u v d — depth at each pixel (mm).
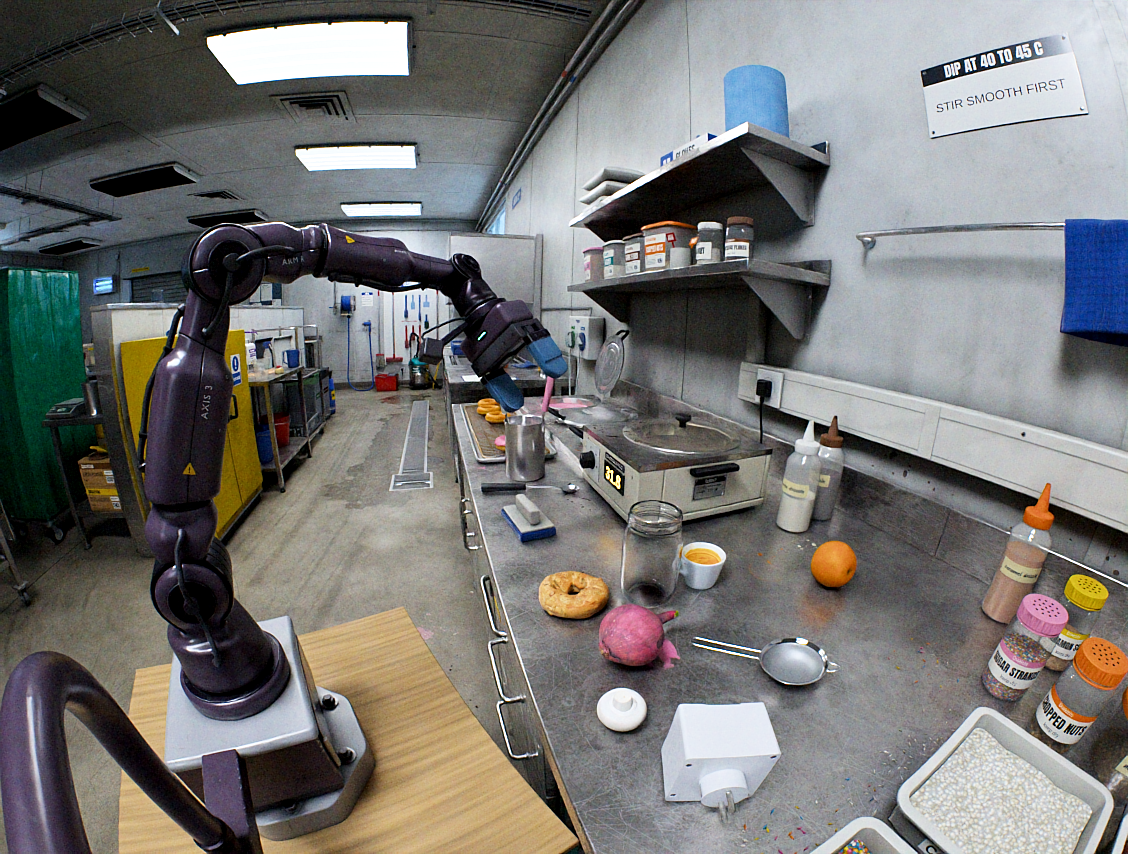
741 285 1015
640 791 259
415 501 2730
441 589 1820
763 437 1020
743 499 781
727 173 903
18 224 1993
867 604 483
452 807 344
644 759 293
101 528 1621
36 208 1939
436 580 1886
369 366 6815
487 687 1271
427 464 3441
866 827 166
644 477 686
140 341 1413
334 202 4984
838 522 736
